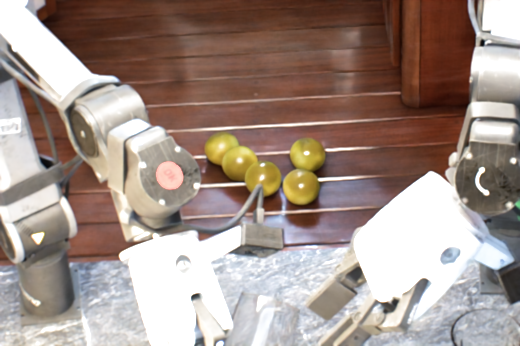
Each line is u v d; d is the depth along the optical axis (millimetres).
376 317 1158
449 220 1148
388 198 2967
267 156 3104
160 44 3517
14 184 1539
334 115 3235
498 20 1287
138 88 3347
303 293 1663
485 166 1100
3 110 1515
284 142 3148
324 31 3554
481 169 1100
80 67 1316
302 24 3585
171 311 1202
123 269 1704
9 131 1524
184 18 3623
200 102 3291
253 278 1687
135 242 2856
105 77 1291
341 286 1230
